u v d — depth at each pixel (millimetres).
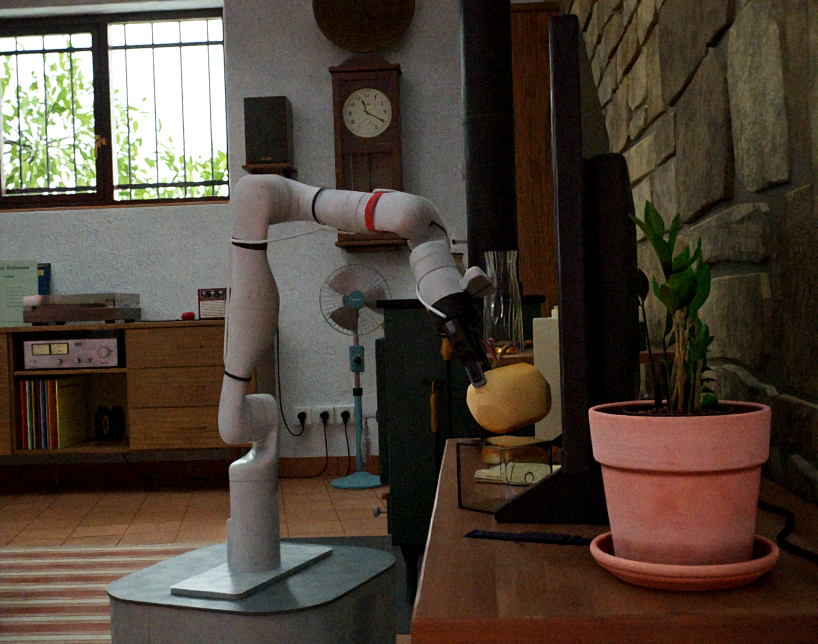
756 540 871
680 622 739
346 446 4925
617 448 816
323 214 1760
